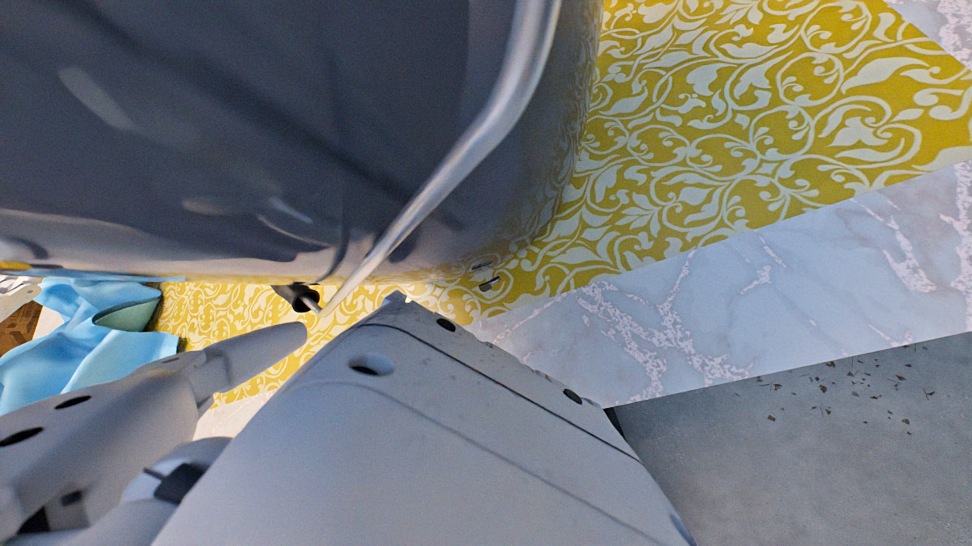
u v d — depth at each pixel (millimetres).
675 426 740
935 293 143
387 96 52
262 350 89
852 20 186
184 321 376
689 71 217
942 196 151
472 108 68
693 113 208
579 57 95
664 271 189
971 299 138
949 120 157
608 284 200
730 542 651
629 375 181
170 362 72
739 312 169
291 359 289
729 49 210
